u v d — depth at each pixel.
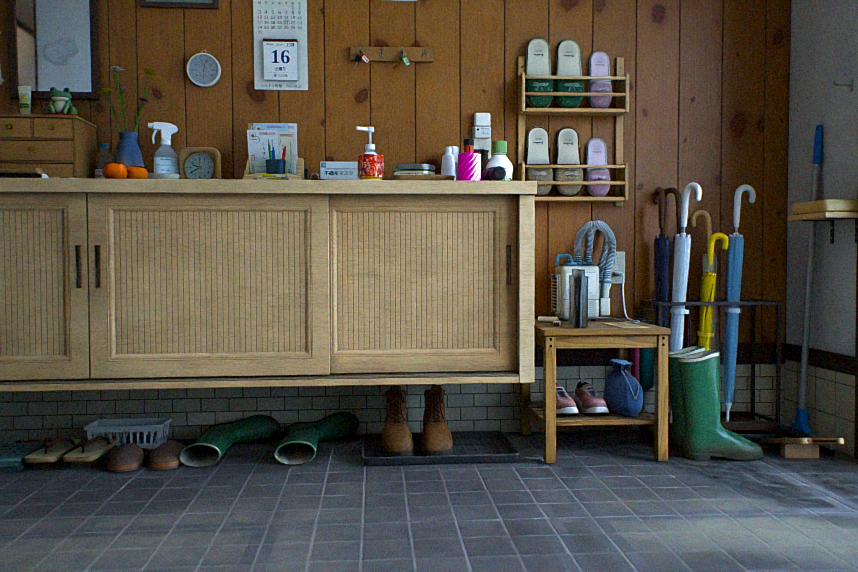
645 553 1.697
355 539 1.784
